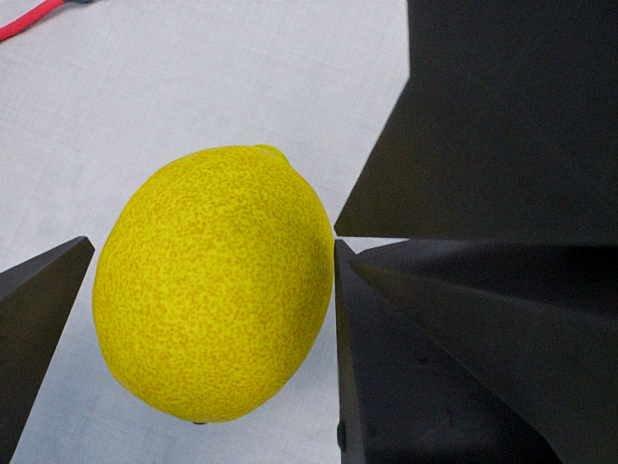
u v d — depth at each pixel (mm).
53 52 194
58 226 185
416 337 61
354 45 196
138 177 188
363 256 68
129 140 190
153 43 195
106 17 197
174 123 191
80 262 92
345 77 194
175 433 176
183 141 190
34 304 77
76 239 93
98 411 177
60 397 177
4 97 192
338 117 192
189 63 194
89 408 177
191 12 197
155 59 194
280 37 196
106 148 189
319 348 180
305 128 191
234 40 196
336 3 198
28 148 189
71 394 177
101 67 194
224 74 194
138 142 190
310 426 177
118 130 190
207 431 176
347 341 62
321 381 179
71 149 189
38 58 194
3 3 197
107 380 178
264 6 198
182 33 196
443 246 52
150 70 194
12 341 71
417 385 51
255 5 198
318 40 196
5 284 73
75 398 177
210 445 175
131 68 194
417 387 51
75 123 191
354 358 56
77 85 193
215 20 197
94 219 186
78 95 192
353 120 192
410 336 61
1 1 197
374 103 193
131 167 188
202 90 193
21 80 193
